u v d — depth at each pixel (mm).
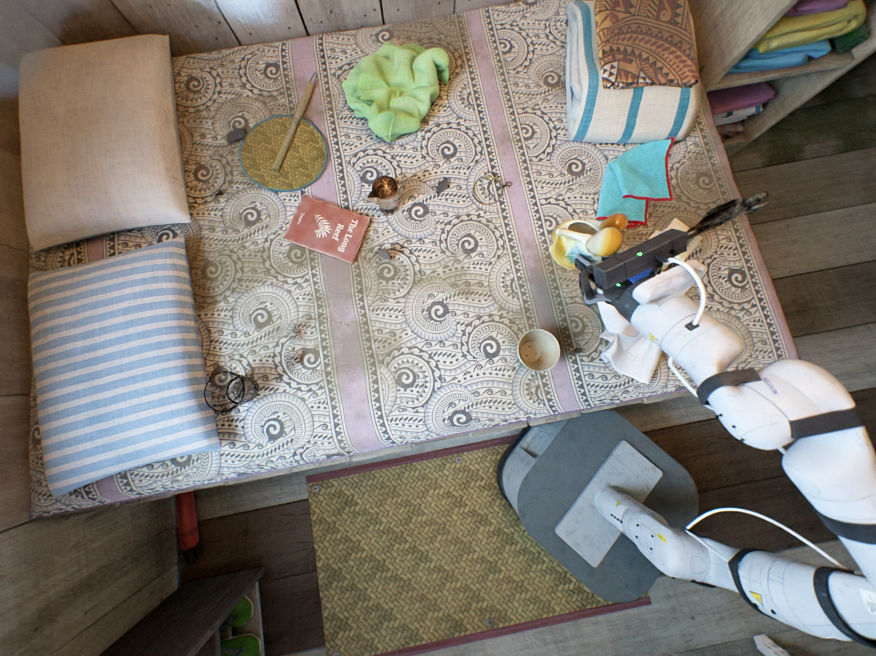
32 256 885
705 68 1033
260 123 930
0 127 937
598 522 990
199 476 805
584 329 853
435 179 916
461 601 1234
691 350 410
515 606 1231
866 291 1420
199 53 1035
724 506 1288
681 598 1239
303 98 930
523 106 953
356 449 826
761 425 343
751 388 362
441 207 905
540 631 1222
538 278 872
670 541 697
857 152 1519
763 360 849
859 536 332
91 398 715
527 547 1262
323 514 1279
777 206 1479
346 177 917
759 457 1316
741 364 844
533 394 830
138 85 842
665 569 697
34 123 808
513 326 853
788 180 1498
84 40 952
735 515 1283
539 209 904
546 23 992
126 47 859
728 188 915
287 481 1300
